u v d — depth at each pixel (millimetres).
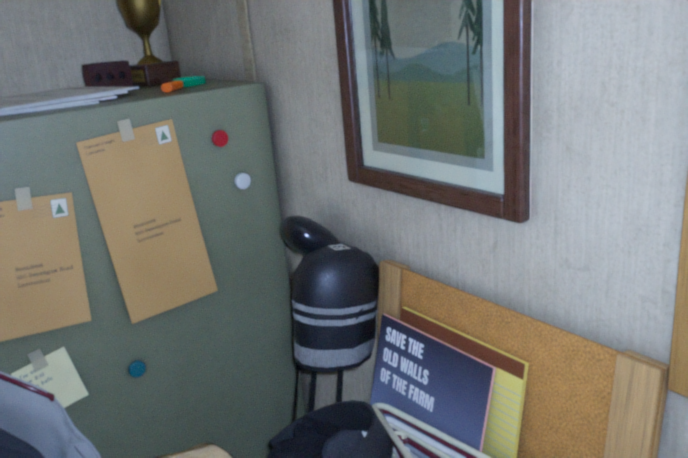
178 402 1108
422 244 867
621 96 581
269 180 1125
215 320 1119
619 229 618
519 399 737
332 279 886
